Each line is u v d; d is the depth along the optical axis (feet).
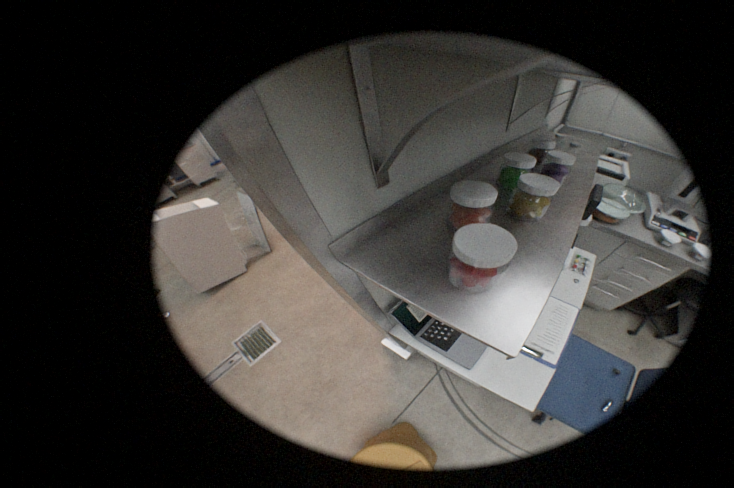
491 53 0.676
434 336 2.280
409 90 0.737
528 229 1.168
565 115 3.662
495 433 3.034
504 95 1.345
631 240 2.826
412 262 0.992
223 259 4.902
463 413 3.326
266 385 3.524
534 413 3.258
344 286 1.181
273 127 0.477
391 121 0.780
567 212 1.301
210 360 3.747
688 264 2.454
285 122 0.493
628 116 3.009
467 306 0.828
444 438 2.999
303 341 4.298
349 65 0.505
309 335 4.411
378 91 0.643
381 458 2.008
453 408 3.400
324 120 0.576
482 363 2.099
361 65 0.518
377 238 1.108
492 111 1.357
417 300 0.848
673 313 4.594
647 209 3.124
